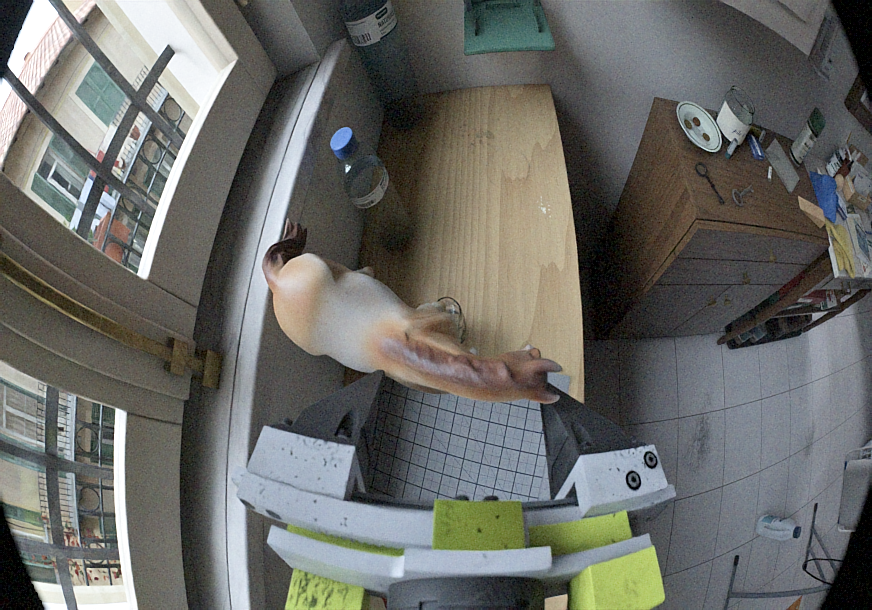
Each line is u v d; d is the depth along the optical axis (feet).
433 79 1.950
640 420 3.289
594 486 0.316
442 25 1.576
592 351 3.741
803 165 1.042
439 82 1.969
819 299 1.427
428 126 1.947
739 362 2.938
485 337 1.465
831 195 0.770
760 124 1.298
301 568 0.287
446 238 1.667
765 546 1.762
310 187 1.307
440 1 1.432
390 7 1.296
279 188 1.046
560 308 1.410
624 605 0.190
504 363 0.441
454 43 1.684
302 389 1.242
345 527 0.279
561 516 0.322
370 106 1.886
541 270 1.486
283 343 1.135
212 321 0.960
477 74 1.878
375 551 0.287
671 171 1.557
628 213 2.470
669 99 1.605
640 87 1.627
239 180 1.159
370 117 1.894
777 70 0.827
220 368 0.882
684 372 3.248
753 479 2.309
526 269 1.508
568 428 0.418
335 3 1.335
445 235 1.674
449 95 1.996
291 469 0.324
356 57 1.645
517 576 0.232
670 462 2.975
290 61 1.274
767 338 2.790
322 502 0.296
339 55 1.264
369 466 0.451
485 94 1.921
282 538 0.258
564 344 1.358
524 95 1.843
